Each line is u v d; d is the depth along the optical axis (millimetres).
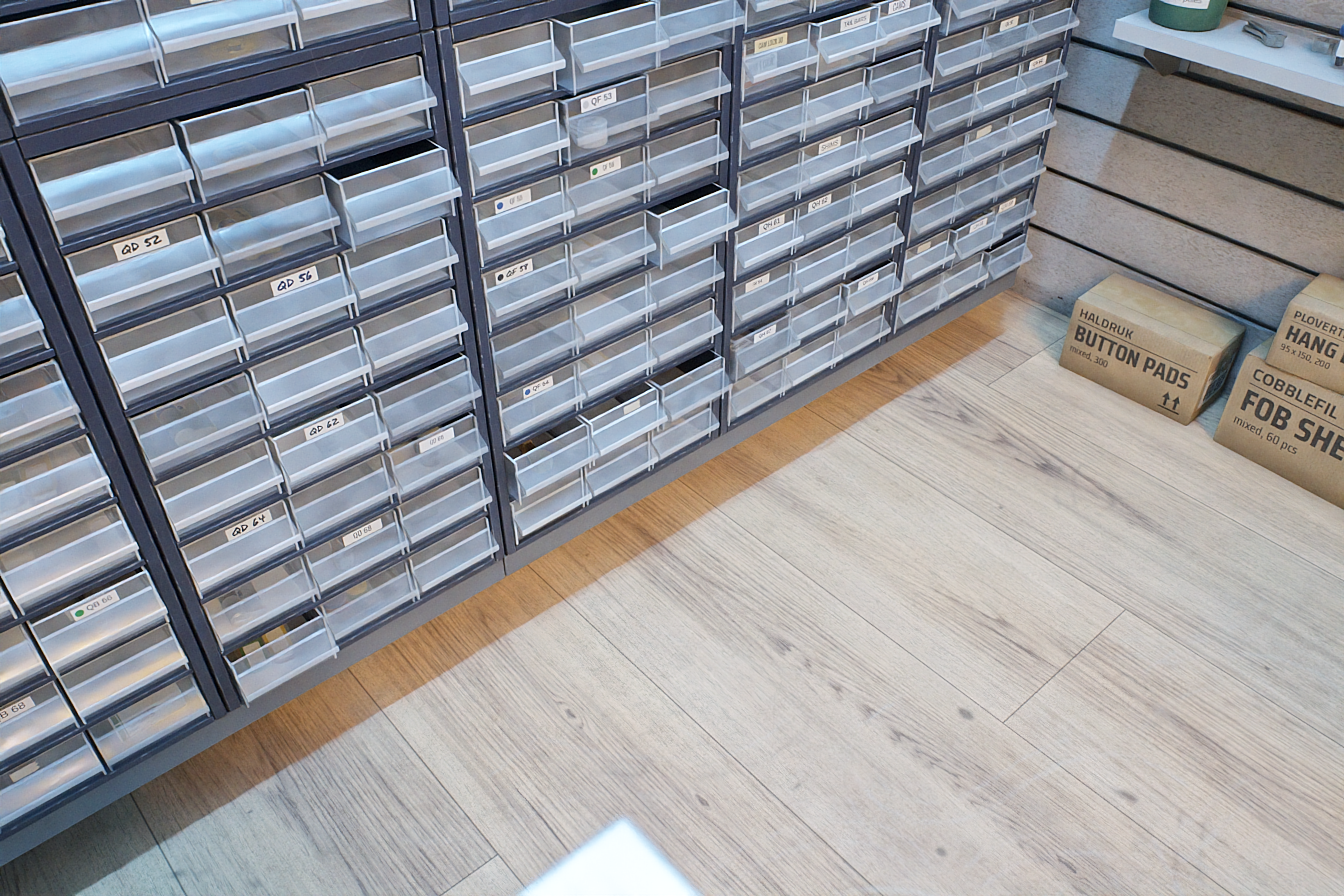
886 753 1113
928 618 1256
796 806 1065
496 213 920
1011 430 1529
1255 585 1297
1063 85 1593
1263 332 1517
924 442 1508
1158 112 1500
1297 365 1369
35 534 776
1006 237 1543
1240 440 1477
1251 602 1275
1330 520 1386
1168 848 1029
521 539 1154
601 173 977
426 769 1097
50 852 1021
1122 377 1577
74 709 898
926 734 1131
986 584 1298
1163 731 1133
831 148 1182
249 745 1117
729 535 1363
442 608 1118
